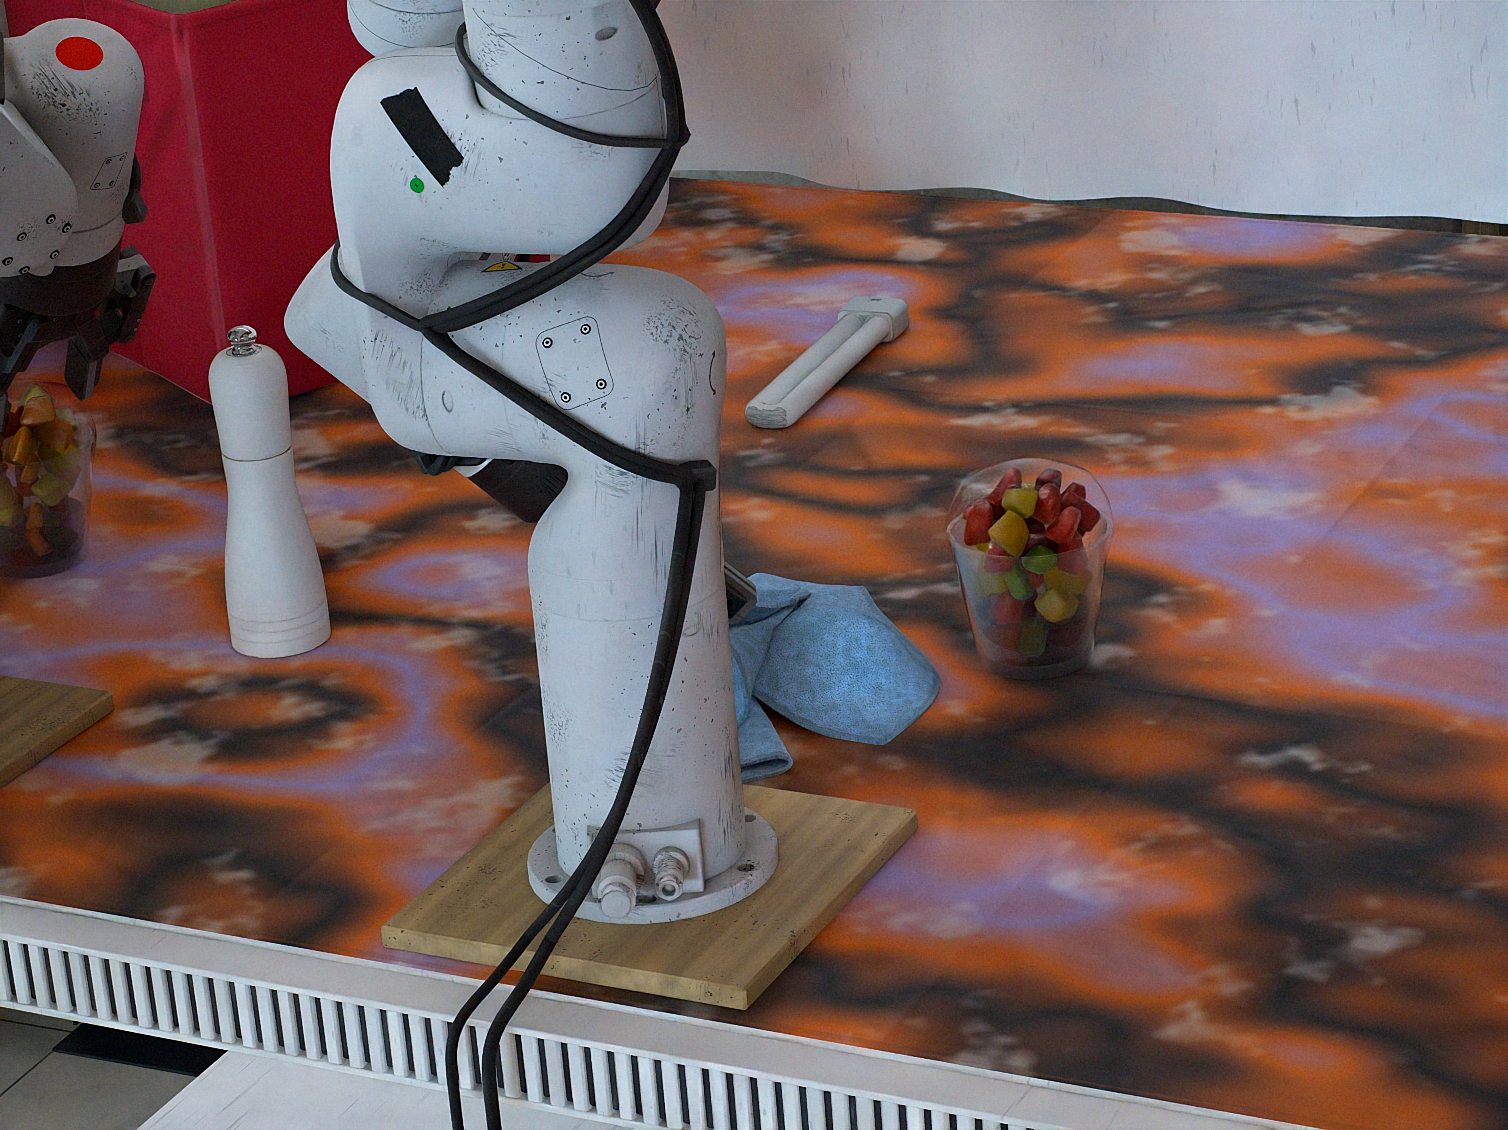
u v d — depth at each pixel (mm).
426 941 1887
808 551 2341
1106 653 2168
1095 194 2962
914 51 2978
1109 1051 1756
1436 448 2423
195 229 2597
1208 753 2038
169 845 2028
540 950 1837
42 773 2124
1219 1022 1773
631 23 1728
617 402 1785
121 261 2298
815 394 2567
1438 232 2824
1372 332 2633
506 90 1732
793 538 2363
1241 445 2453
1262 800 1982
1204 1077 1729
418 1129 3094
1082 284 2774
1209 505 2363
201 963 1908
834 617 2125
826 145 3035
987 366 2626
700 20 3063
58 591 2371
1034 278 2794
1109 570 2279
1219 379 2569
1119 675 2139
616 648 1839
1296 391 2537
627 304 1791
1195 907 1879
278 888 1971
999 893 1908
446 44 1889
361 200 1778
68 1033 3766
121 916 1957
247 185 2596
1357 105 2841
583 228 1758
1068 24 2911
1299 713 2076
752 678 2101
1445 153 2837
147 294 2313
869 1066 1766
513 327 1801
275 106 2593
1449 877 1889
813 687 2113
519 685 2187
